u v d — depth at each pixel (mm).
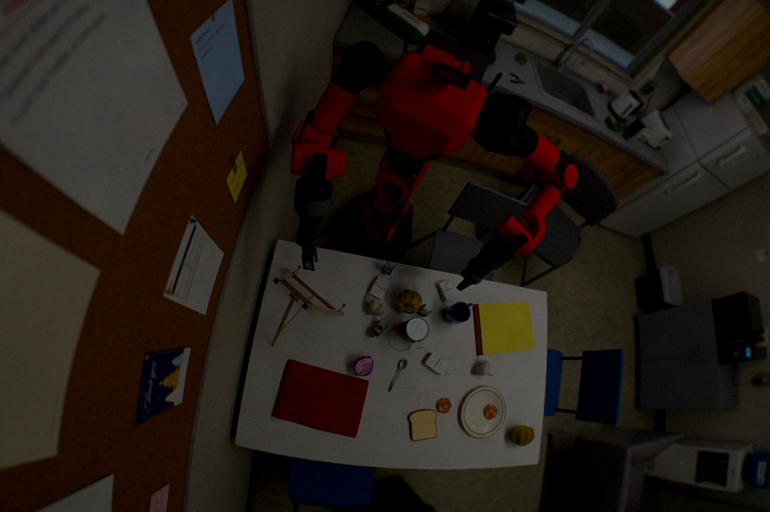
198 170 461
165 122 329
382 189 1322
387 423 1012
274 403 964
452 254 1603
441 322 1175
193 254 506
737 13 761
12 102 116
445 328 1170
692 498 1235
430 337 1147
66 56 149
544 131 1795
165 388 440
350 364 1061
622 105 1646
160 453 417
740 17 751
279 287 1104
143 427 367
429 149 818
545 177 868
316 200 669
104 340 280
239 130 590
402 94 688
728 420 1308
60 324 205
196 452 616
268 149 834
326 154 635
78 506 194
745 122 1064
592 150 1829
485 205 1398
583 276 2303
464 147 2117
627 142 1666
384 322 1135
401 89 682
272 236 1185
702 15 1002
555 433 1725
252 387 968
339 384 1024
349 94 764
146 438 373
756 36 745
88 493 217
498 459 1025
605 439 1347
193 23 308
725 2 813
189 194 449
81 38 155
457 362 1133
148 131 299
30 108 133
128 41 212
